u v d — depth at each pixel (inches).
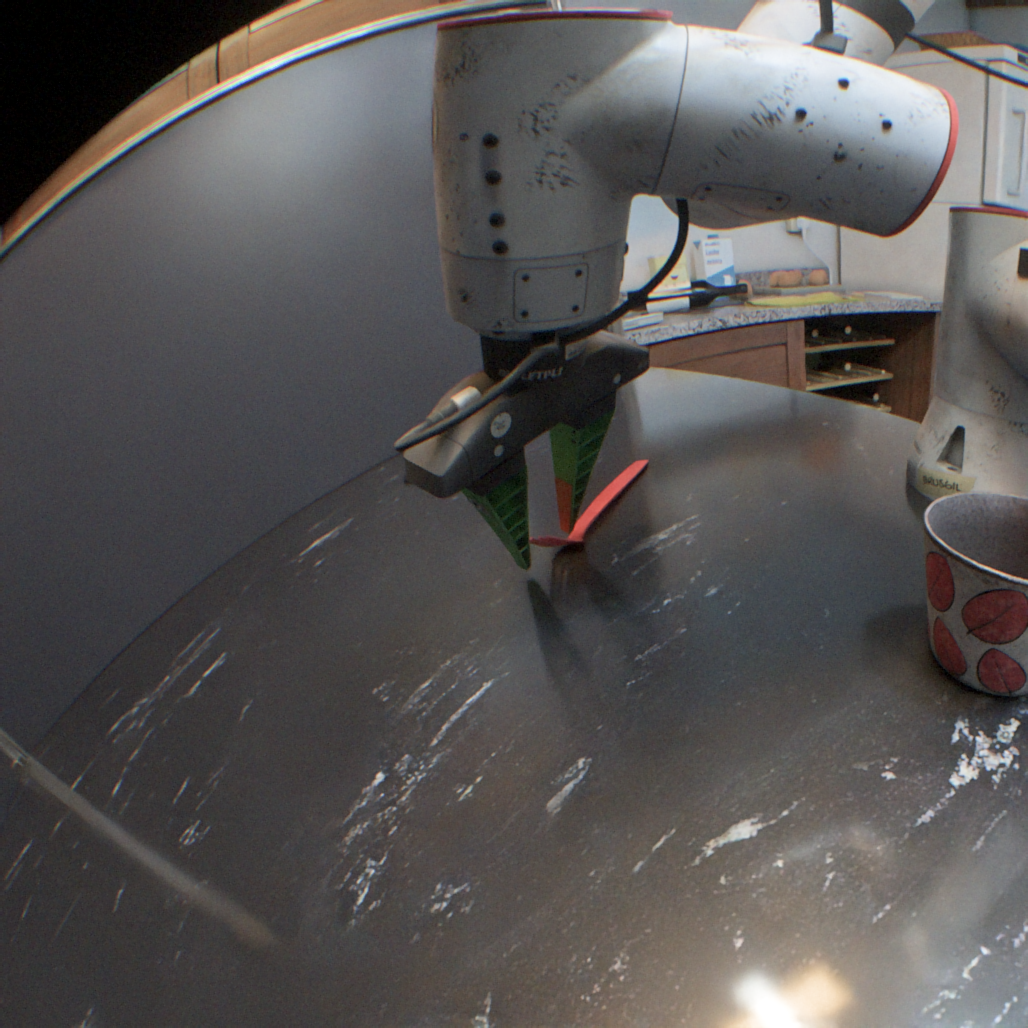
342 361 17.07
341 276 13.14
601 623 11.41
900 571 11.70
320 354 15.94
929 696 9.67
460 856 8.75
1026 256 6.38
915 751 9.08
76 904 9.50
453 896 8.39
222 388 13.55
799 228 38.47
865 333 47.64
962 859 8.09
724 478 14.93
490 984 7.66
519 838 8.81
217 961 8.18
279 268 10.56
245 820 9.85
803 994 7.33
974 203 27.85
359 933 8.21
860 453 15.59
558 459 10.67
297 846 9.27
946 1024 7.01
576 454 10.32
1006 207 27.53
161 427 12.47
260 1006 7.69
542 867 8.51
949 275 8.50
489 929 8.07
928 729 9.30
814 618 10.92
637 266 36.79
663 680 10.29
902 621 10.76
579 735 9.78
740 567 12.09
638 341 31.05
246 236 7.78
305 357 15.51
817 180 3.99
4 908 10.16
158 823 10.38
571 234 4.35
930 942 7.54
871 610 10.98
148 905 9.07
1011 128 18.59
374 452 22.39
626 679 10.40
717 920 7.90
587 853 8.56
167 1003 7.82
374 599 13.73
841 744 9.23
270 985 7.87
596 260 5.02
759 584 11.67
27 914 9.73
